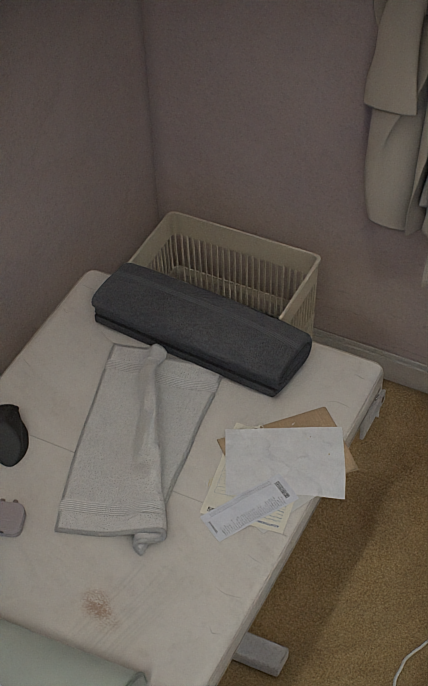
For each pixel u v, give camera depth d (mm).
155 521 1986
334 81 2471
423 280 2605
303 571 2701
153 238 2868
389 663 2540
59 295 2680
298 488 2060
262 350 2179
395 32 2207
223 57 2557
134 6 2520
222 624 1892
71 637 1879
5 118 2218
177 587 1939
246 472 2083
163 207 3002
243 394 2207
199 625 1891
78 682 1734
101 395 2202
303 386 2216
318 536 2762
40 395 2215
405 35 2198
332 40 2393
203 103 2684
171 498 2056
